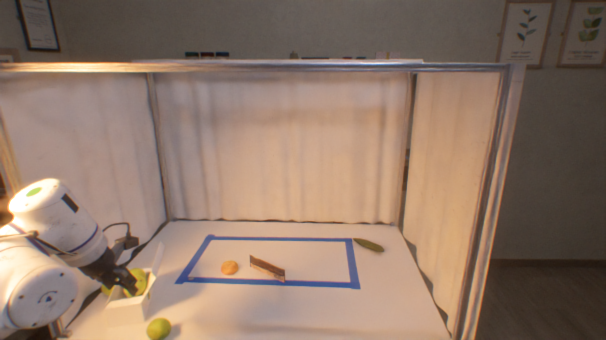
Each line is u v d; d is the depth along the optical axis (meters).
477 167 0.885
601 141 2.247
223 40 2.077
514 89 0.743
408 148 2.282
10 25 1.700
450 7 1.999
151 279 1.098
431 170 1.229
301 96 1.551
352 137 1.593
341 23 2.036
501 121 0.738
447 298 1.098
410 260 1.408
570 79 2.121
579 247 2.509
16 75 0.892
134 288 0.838
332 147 1.629
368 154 1.632
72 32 2.075
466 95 0.954
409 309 1.127
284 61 1.355
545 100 2.166
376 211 1.721
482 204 0.807
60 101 1.031
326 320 1.078
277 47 2.086
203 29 2.058
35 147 0.956
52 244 0.652
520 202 2.398
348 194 1.685
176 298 1.179
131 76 1.425
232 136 1.635
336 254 1.452
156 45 2.092
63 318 1.043
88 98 1.156
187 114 1.604
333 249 1.492
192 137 1.642
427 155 1.306
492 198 0.834
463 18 2.017
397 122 1.568
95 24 2.058
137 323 1.066
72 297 0.556
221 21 2.042
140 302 1.051
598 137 2.238
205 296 1.190
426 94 1.349
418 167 1.444
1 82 0.846
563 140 2.248
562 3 1.983
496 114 0.733
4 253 0.563
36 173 0.958
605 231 2.463
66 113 1.057
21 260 0.542
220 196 1.754
